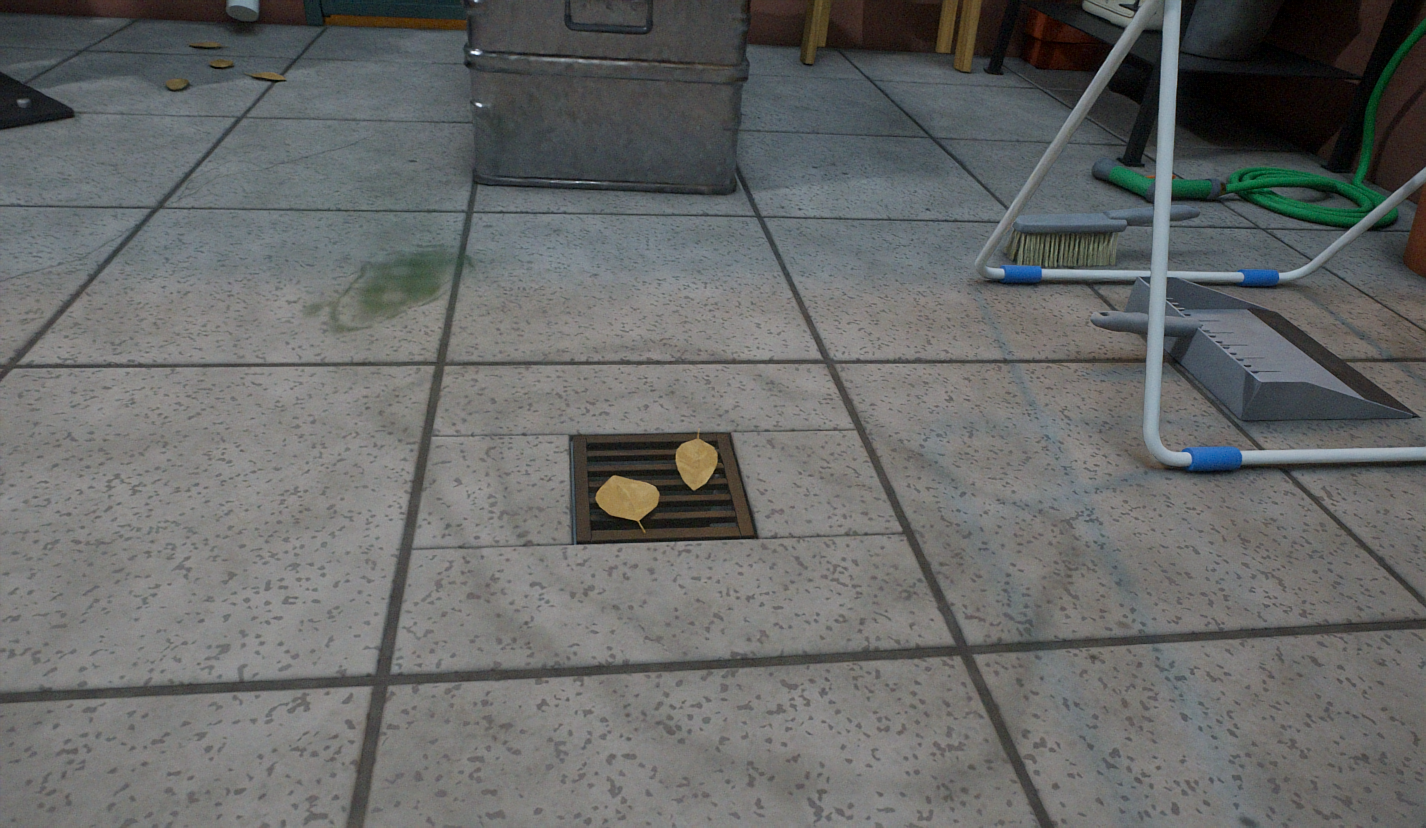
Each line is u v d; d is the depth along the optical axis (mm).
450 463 792
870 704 610
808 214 1328
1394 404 985
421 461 796
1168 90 807
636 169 1338
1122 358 1038
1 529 687
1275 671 658
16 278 1010
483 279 1085
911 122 1763
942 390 949
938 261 1222
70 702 567
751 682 619
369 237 1161
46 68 1677
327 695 585
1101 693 631
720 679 619
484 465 793
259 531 705
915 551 744
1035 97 2004
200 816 511
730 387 925
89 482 738
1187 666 656
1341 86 1725
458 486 767
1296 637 688
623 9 1209
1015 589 711
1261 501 827
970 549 746
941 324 1071
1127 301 1161
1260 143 1829
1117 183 1522
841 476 816
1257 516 808
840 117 1756
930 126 1751
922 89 1986
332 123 1524
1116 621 689
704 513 762
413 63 1872
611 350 969
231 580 661
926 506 789
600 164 1331
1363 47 1677
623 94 1275
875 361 994
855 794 553
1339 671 662
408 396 871
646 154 1326
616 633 646
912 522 771
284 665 602
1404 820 563
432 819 521
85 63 1719
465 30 2150
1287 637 687
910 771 569
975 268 1159
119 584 650
